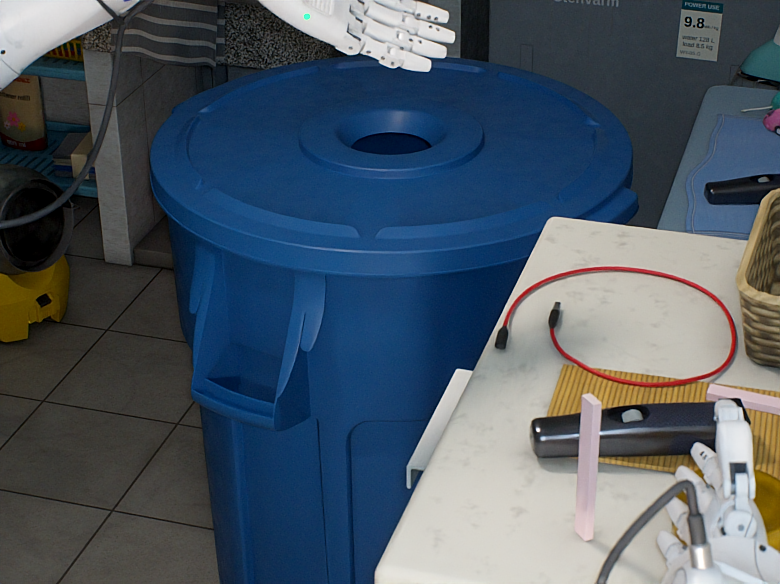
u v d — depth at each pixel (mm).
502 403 1333
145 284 3769
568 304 1475
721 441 930
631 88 3091
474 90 2496
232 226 2098
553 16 3069
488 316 2130
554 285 1507
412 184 2204
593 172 2223
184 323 2348
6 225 1178
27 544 2926
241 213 2127
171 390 3370
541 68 3126
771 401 1311
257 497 2363
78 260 3875
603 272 1528
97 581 2833
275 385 2228
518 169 2244
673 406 1261
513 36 3112
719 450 932
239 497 2375
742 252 1561
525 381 1362
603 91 3111
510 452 1272
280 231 2084
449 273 2055
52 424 3263
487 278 2099
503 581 1135
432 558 1158
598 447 1136
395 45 1330
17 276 3484
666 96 3078
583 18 3054
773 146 2339
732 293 1491
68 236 3501
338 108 2400
